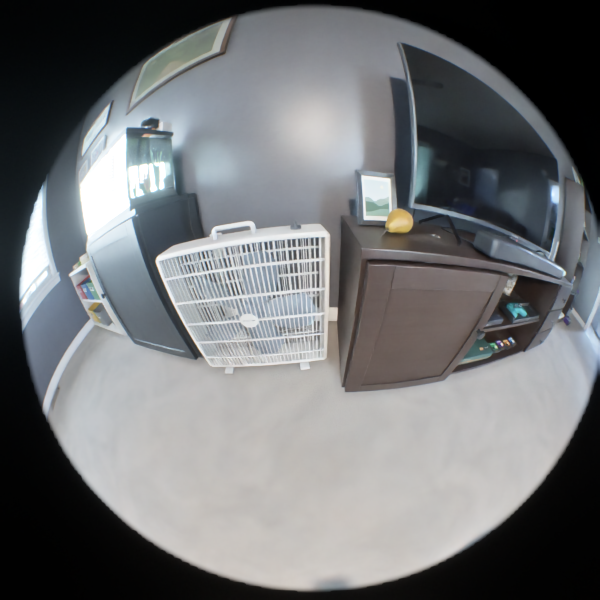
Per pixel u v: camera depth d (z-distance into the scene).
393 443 0.436
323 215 0.671
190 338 0.637
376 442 0.450
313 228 0.473
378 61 0.218
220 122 0.423
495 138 0.195
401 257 0.301
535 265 0.256
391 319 0.377
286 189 0.614
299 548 0.130
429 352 0.448
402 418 0.508
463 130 0.232
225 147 0.497
